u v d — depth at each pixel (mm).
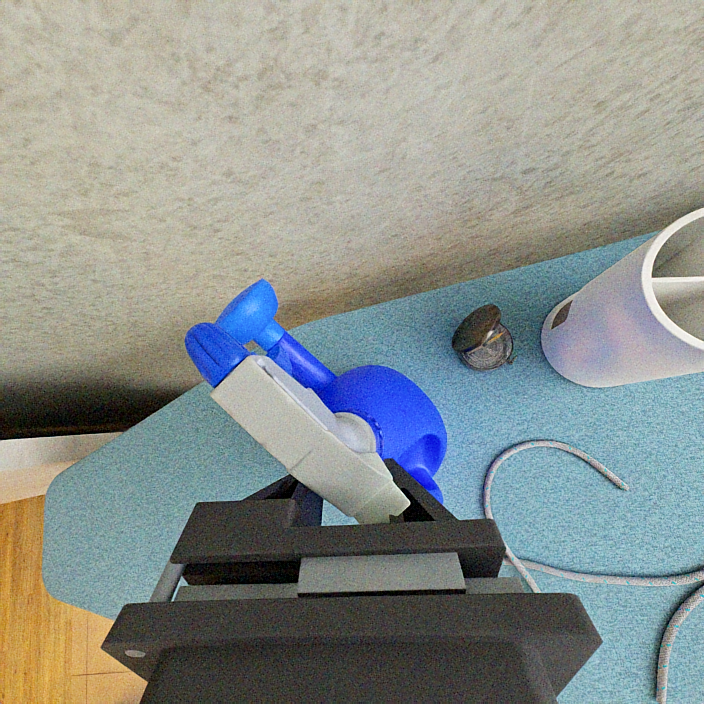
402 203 265
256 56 147
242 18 133
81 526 377
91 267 273
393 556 78
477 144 219
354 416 139
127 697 1206
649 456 263
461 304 319
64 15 124
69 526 381
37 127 160
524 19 153
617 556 257
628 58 182
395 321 331
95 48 135
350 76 162
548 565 266
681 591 245
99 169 187
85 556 369
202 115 167
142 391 768
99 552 366
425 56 160
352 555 79
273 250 298
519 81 181
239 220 249
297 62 152
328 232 286
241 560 82
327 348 343
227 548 82
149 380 678
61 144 170
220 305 390
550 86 188
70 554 374
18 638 1353
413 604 67
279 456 100
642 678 242
